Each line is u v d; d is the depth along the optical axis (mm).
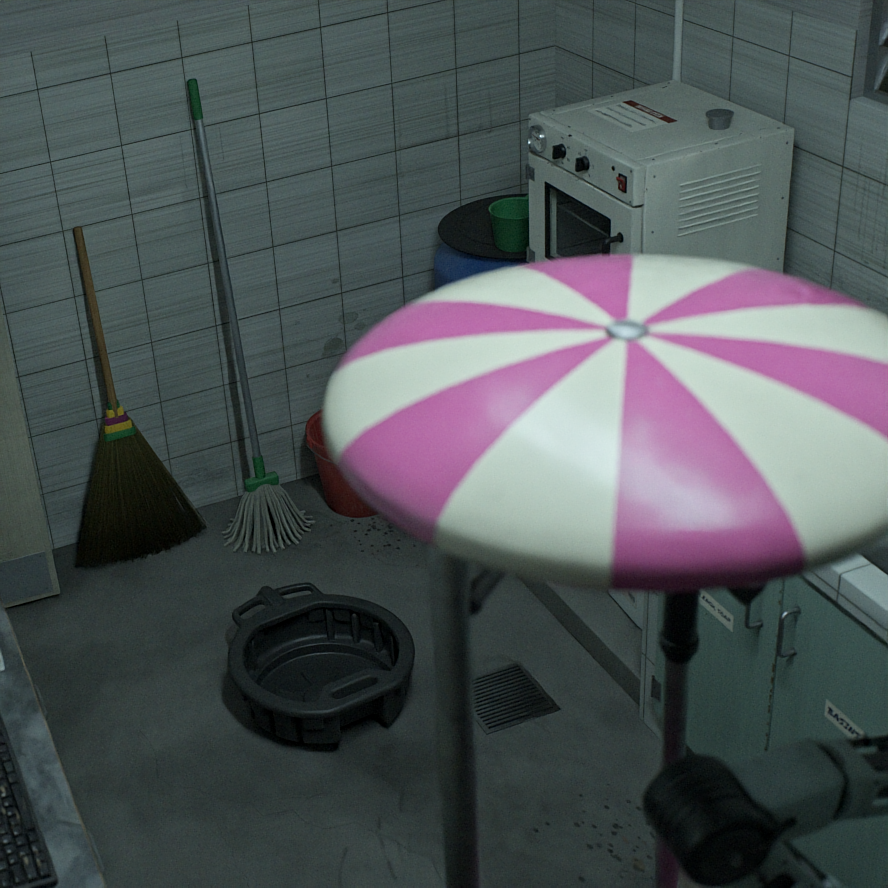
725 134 3194
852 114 3074
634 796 3241
